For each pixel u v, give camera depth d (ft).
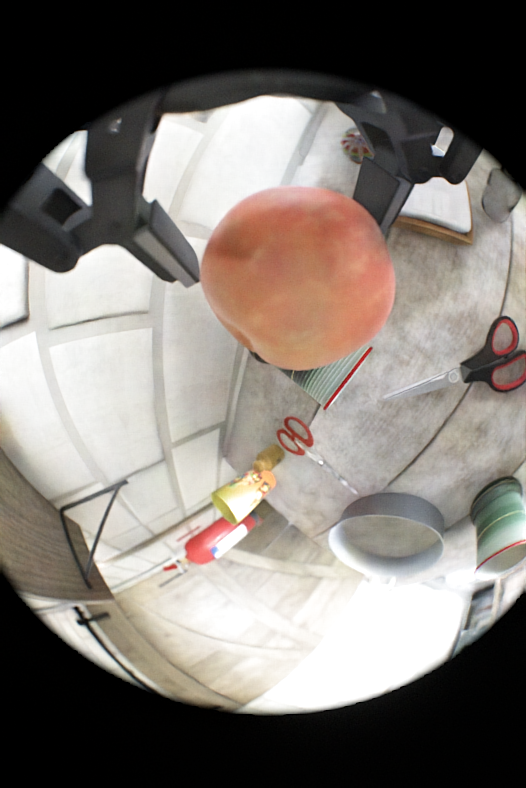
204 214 0.462
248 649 1.009
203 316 0.760
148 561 1.634
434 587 1.867
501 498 0.223
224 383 1.116
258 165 0.398
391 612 1.645
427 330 0.479
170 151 0.177
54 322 0.282
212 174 0.345
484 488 0.340
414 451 0.601
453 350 0.428
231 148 0.276
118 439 0.692
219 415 1.247
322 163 0.409
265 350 0.205
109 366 0.532
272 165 0.425
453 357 0.434
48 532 0.206
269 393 1.054
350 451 0.810
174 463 1.143
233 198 0.477
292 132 0.275
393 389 0.622
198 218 0.460
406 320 0.522
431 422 0.536
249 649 1.012
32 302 0.181
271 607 2.063
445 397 0.483
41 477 0.334
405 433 0.619
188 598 1.848
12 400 0.194
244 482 1.102
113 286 0.402
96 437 0.584
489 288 0.250
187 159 0.241
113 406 0.613
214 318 0.811
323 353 0.190
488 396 0.350
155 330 0.629
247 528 2.315
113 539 0.888
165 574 2.139
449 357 0.445
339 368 0.493
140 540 1.217
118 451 0.714
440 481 0.522
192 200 0.390
